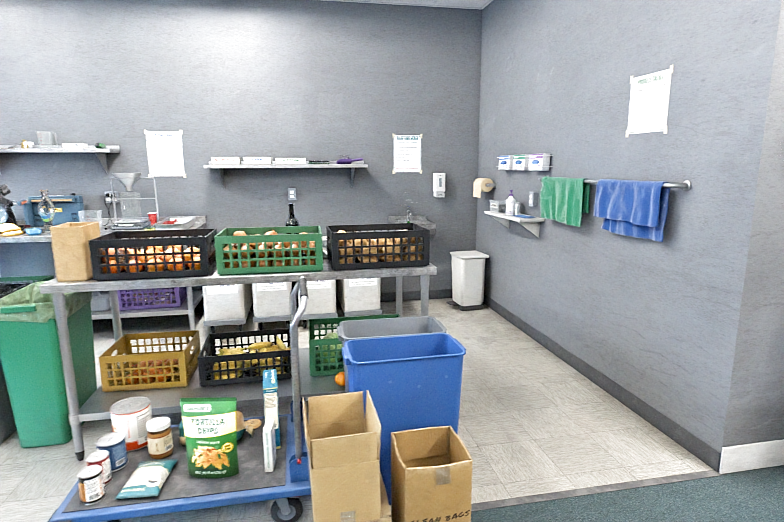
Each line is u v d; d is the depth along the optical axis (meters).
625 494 2.129
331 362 2.868
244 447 2.130
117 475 1.941
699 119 2.299
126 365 2.893
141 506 1.767
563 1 3.390
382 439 1.987
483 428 2.670
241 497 1.822
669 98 2.476
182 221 4.423
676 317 2.491
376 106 4.789
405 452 1.897
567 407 2.897
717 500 2.088
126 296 4.046
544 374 3.356
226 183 4.655
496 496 2.121
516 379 3.280
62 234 2.214
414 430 1.897
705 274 2.302
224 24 4.403
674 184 2.371
